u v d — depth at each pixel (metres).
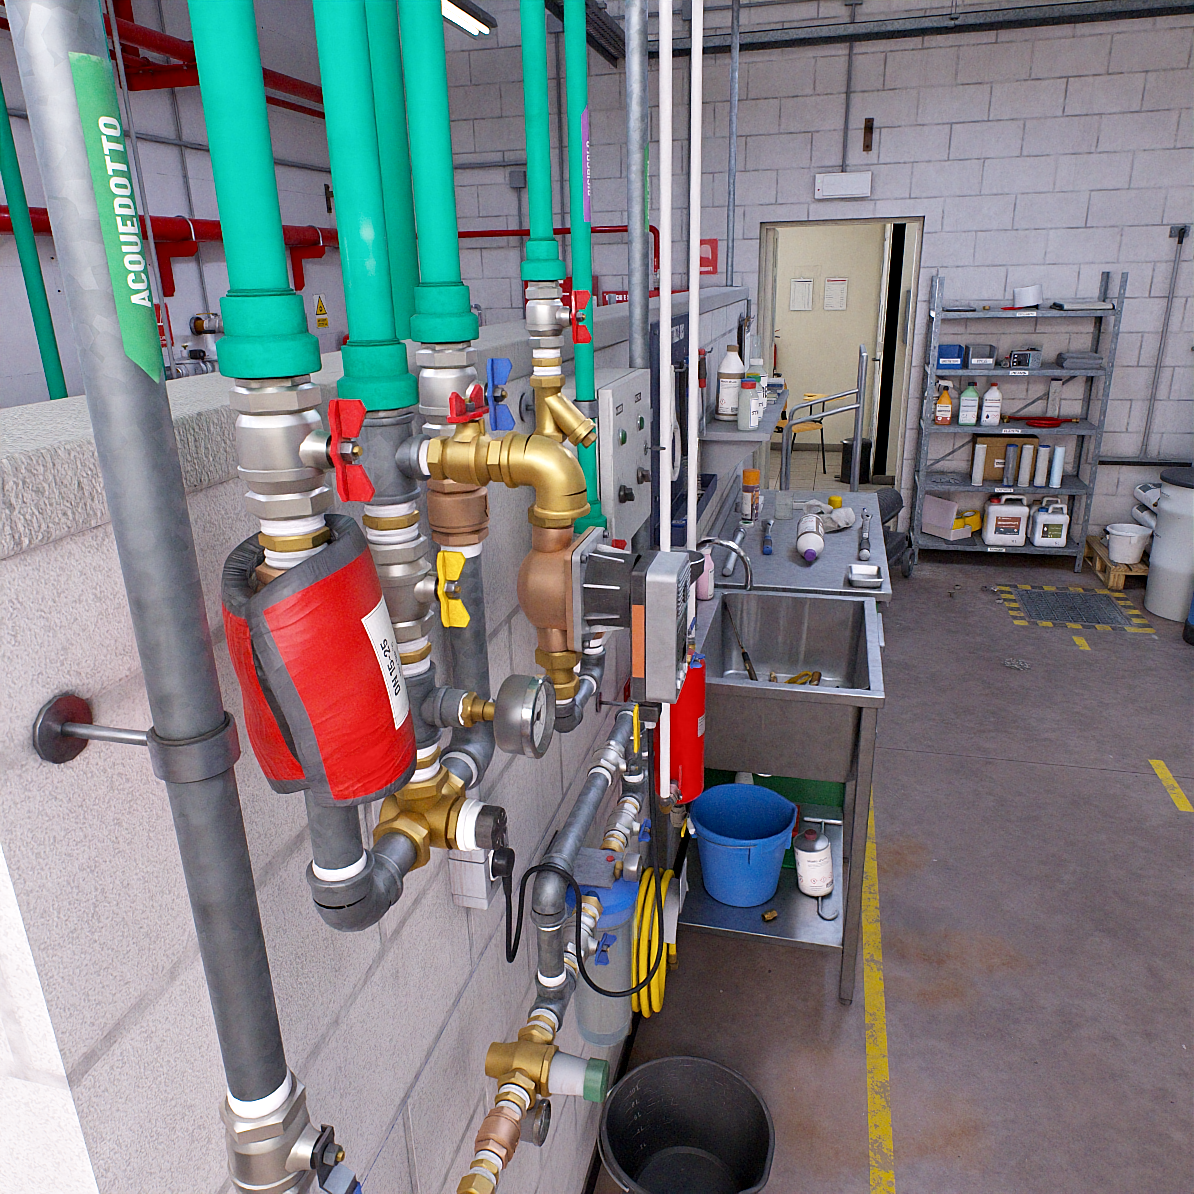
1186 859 2.914
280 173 5.668
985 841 3.032
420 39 0.664
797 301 9.049
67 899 0.508
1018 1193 1.885
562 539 1.062
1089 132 5.201
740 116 5.621
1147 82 5.060
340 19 0.555
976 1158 1.961
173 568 0.431
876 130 5.463
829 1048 2.247
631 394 1.332
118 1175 0.560
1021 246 5.470
